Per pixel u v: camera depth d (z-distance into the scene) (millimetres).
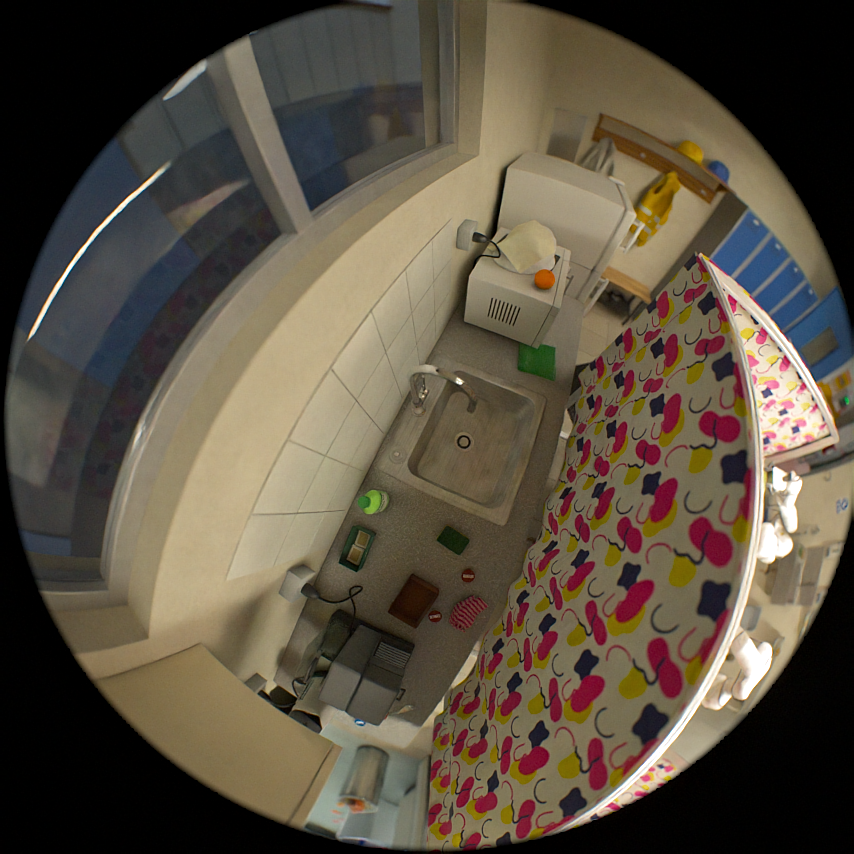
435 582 714
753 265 668
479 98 330
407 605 686
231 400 246
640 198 1143
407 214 403
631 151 834
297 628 648
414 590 703
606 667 230
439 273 691
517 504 790
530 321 856
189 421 233
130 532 166
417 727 502
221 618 290
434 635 649
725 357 243
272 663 534
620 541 388
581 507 592
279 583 488
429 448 1038
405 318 617
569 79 533
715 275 297
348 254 326
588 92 571
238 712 147
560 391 924
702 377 299
